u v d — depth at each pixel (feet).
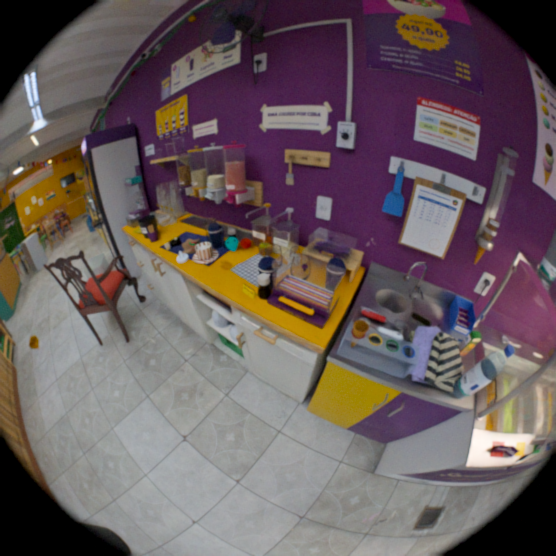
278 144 2.951
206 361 4.703
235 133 3.237
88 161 3.857
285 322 2.279
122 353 4.454
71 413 2.293
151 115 4.196
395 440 2.395
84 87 3.187
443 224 2.091
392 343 2.006
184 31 1.997
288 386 3.436
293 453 2.934
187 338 5.246
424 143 1.800
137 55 2.915
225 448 2.940
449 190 1.819
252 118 2.892
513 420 0.841
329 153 2.566
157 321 5.644
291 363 2.806
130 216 4.688
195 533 0.997
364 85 1.760
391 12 0.689
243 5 0.976
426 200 2.093
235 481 2.335
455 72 0.913
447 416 1.444
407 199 2.333
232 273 3.023
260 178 3.514
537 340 1.421
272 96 2.484
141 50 2.721
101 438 2.213
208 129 3.486
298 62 1.932
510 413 0.988
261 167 3.372
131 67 3.126
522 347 1.483
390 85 1.581
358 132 2.215
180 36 2.128
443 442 1.287
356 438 3.110
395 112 1.782
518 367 1.413
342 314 2.379
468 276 2.216
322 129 2.450
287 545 1.013
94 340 4.561
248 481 2.363
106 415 2.795
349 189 2.752
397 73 1.415
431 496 1.345
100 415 2.717
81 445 1.707
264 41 1.844
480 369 1.112
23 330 3.469
